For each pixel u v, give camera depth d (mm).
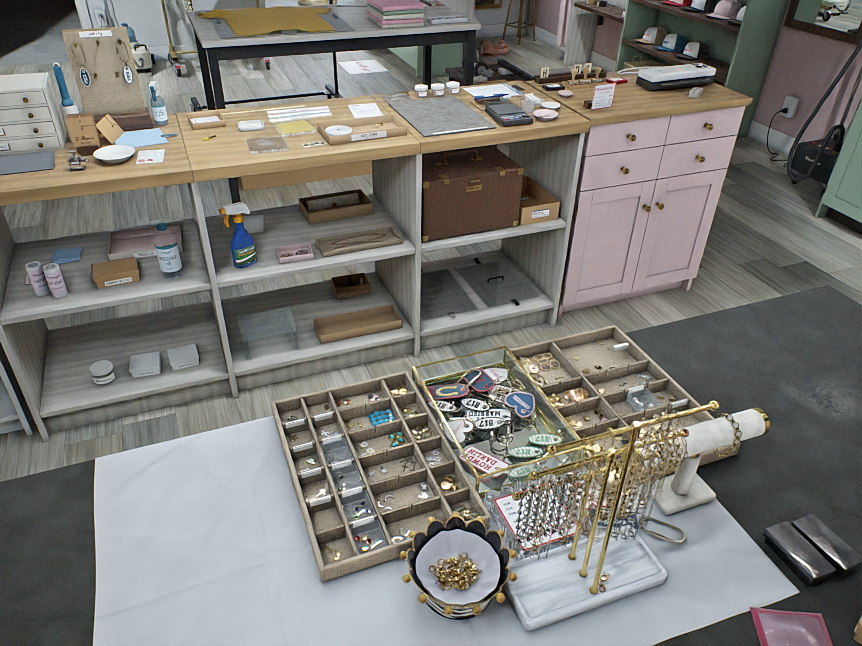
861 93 4112
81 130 2049
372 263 3383
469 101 2606
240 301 2865
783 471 1085
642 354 1280
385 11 3607
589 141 2529
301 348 2608
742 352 1338
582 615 875
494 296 2933
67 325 2908
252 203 3914
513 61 6565
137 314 2774
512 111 2431
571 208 2639
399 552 928
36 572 915
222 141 2213
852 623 877
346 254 2437
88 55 2140
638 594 901
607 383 1245
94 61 2154
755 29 4467
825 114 4353
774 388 1251
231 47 3443
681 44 5217
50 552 940
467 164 2520
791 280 3317
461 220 2522
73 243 2464
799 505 1030
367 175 4275
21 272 2295
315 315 2791
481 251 3503
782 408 1207
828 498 1042
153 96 2244
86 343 2610
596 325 2978
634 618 874
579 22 6260
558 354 1288
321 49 3606
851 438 1149
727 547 965
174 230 2540
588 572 910
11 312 2104
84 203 3868
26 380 2222
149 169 2015
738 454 1113
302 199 2714
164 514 994
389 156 2228
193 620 861
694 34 5220
